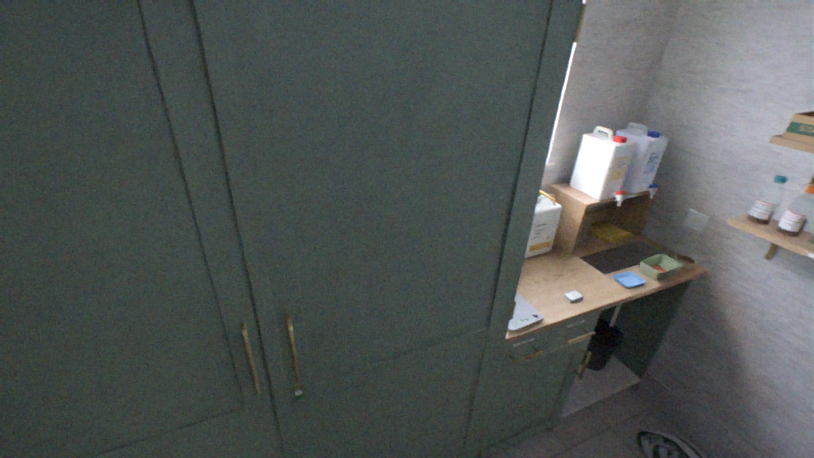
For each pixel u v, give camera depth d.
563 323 1.526
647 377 2.229
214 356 0.888
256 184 0.733
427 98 0.797
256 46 0.627
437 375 1.276
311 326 0.961
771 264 1.616
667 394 2.133
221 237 0.754
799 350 1.583
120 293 0.735
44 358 0.736
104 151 0.618
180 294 0.784
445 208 0.954
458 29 0.754
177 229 0.721
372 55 0.713
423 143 0.843
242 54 0.625
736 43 1.590
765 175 1.581
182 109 0.627
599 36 1.654
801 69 1.429
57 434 0.823
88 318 0.733
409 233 0.946
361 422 1.231
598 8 1.586
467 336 1.228
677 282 1.756
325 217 0.833
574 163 1.960
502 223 1.059
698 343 1.946
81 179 0.624
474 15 0.754
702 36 1.694
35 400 0.768
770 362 1.682
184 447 0.974
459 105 0.834
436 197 0.926
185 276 0.770
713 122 1.715
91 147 0.609
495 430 1.768
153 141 0.639
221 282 0.800
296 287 0.880
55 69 0.549
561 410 1.936
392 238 0.932
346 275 0.930
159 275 0.748
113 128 0.609
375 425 1.269
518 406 1.747
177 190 0.689
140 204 0.676
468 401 1.433
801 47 1.419
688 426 2.054
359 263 0.928
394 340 1.109
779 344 1.641
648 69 1.857
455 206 0.963
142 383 0.846
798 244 1.409
